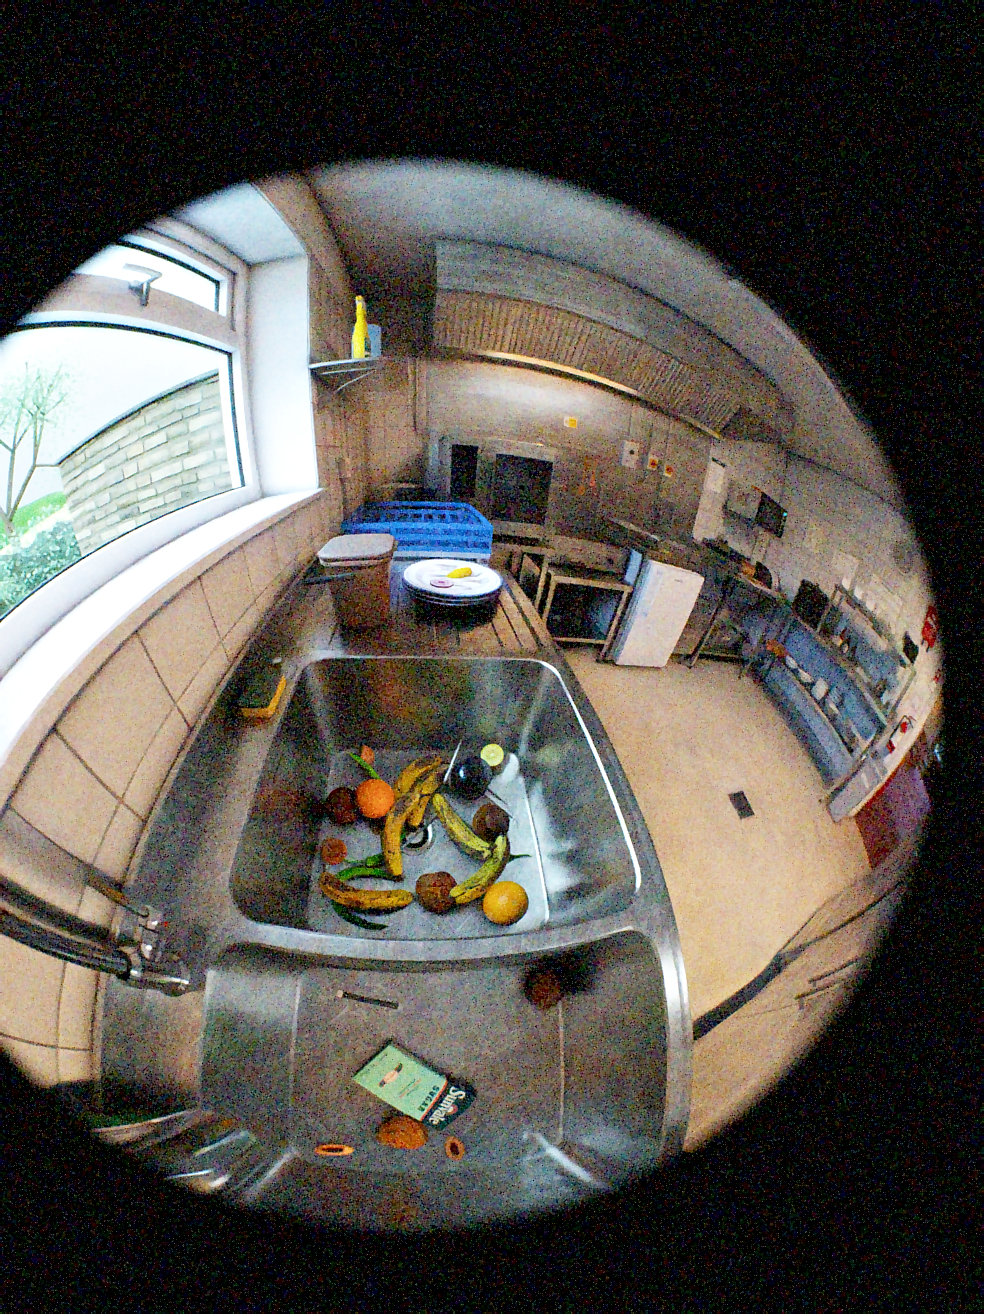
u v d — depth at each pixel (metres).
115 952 0.136
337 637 0.657
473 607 0.758
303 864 0.508
